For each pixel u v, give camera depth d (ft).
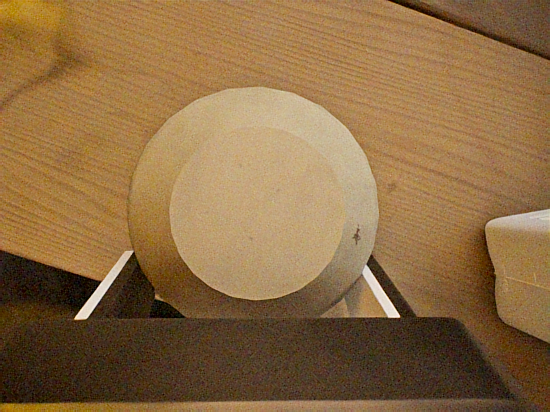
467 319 0.782
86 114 0.737
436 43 0.774
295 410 0.224
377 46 0.768
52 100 0.734
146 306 0.472
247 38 0.753
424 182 0.775
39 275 3.479
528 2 0.784
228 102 0.405
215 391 0.231
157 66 0.744
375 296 0.391
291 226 0.380
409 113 0.772
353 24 0.765
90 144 0.738
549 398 0.793
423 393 0.231
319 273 0.382
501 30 0.782
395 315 0.357
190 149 0.379
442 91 0.776
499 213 0.784
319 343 0.267
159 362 0.251
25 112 0.731
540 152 0.788
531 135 0.787
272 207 0.379
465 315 0.782
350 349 0.262
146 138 0.744
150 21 0.743
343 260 0.397
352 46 0.765
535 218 0.701
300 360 0.253
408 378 0.241
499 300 0.753
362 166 0.418
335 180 0.382
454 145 0.778
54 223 0.735
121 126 0.741
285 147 0.379
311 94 0.761
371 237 0.424
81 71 0.736
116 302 0.380
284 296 0.382
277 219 0.379
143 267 0.416
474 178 0.781
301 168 0.380
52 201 0.735
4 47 0.728
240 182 0.377
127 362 0.251
